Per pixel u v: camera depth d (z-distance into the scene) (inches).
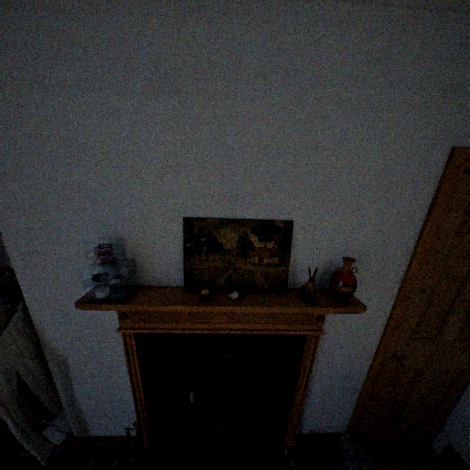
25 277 34.24
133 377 40.35
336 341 41.10
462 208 32.29
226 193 30.44
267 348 44.66
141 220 31.48
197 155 28.54
